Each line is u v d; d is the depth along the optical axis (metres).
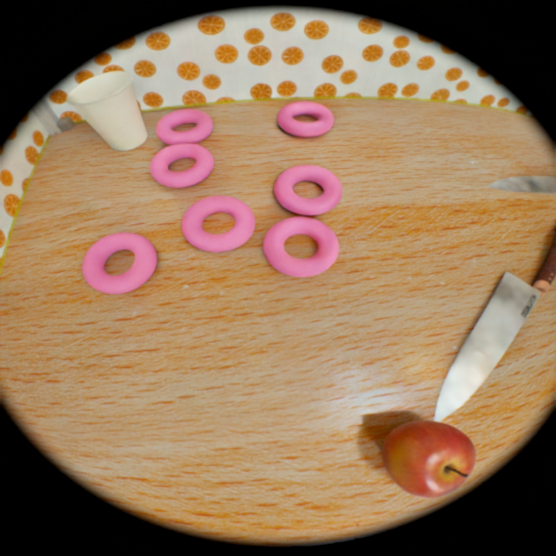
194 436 0.211
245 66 0.320
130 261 0.272
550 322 0.253
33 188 0.310
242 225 0.267
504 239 0.292
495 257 0.282
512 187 0.319
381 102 0.383
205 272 0.269
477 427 0.215
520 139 0.369
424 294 0.264
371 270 0.273
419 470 0.153
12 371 0.224
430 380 0.232
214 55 0.298
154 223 0.290
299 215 0.297
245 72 0.328
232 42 0.284
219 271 0.269
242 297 0.259
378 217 0.298
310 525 0.184
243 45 0.290
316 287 0.264
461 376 0.230
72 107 0.330
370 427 0.216
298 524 0.184
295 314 0.254
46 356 0.232
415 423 0.187
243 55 0.304
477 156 0.344
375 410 0.222
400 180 0.320
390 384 0.230
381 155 0.336
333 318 0.253
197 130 0.322
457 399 0.221
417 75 0.345
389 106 0.380
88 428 0.209
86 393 0.221
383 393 0.227
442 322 0.253
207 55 0.297
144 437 0.209
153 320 0.249
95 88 0.280
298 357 0.239
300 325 0.250
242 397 0.225
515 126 0.383
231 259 0.275
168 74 0.315
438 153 0.342
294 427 0.216
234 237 0.263
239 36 0.276
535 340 0.246
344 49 0.304
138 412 0.217
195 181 0.300
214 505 0.189
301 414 0.220
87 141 0.343
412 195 0.312
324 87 0.363
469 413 0.220
